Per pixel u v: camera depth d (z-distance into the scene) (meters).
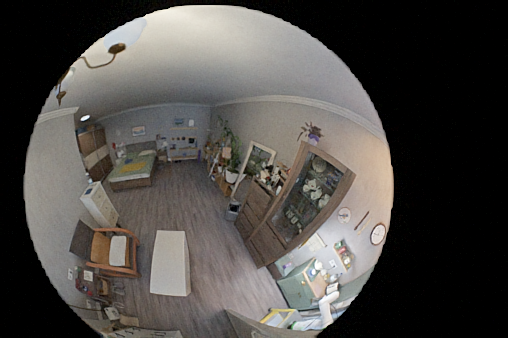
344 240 0.399
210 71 0.760
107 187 2.715
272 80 0.644
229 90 1.464
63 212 0.463
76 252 0.400
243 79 0.862
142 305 0.655
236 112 2.357
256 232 1.467
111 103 1.227
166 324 0.483
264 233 1.283
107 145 3.099
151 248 1.553
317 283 0.430
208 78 0.989
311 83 0.301
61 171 0.461
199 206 2.568
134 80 0.678
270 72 0.494
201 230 2.028
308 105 0.694
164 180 3.349
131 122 3.082
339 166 0.354
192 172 3.916
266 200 1.216
